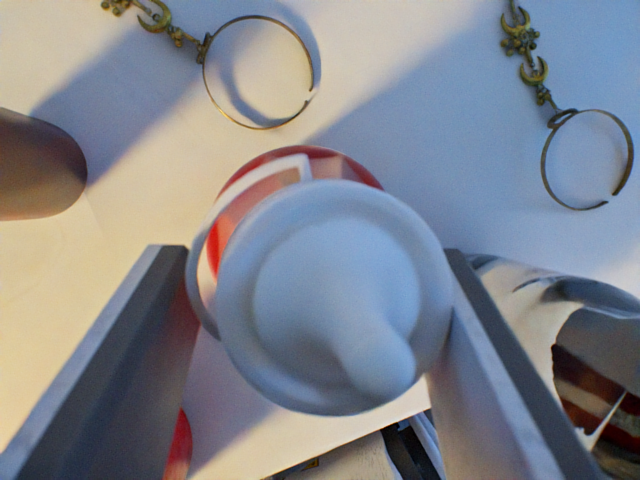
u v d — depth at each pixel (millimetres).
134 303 72
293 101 255
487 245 275
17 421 253
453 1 260
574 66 271
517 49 267
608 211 281
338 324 52
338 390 75
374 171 263
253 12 249
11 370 250
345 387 75
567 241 280
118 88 244
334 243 68
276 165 82
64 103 242
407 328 73
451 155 268
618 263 285
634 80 276
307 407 73
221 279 70
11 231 244
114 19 241
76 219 247
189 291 82
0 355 249
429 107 264
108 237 250
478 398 63
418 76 262
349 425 274
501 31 265
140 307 71
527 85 269
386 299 62
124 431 58
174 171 251
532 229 277
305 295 63
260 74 252
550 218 278
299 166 82
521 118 270
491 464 59
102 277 251
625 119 278
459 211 271
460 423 71
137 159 248
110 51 242
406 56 260
